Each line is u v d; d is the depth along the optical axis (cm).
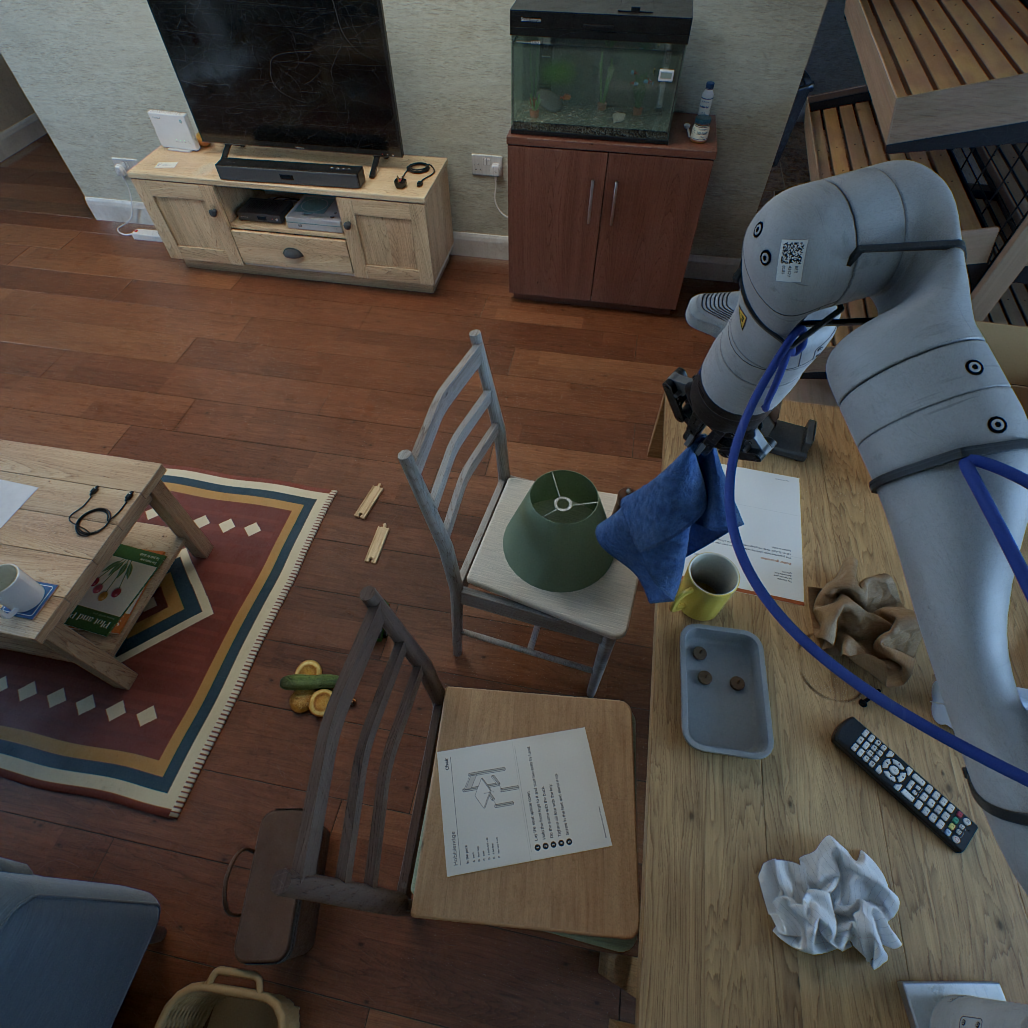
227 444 223.9
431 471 215.1
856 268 30.9
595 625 128.9
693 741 81.8
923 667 91.7
